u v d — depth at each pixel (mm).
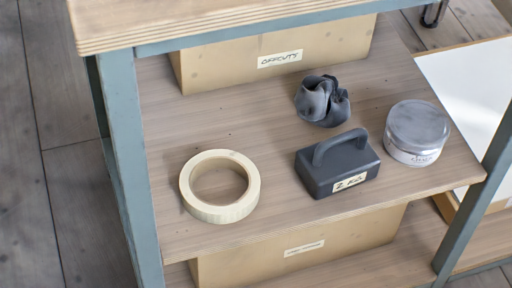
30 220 1443
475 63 1473
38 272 1369
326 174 922
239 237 904
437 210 1314
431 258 1249
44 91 1669
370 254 1249
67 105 1645
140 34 552
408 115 980
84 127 1606
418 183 970
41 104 1643
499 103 1404
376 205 948
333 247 1196
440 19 1851
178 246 891
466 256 1254
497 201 1264
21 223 1437
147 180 731
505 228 1295
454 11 1921
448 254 1165
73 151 1560
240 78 1060
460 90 1421
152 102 1040
